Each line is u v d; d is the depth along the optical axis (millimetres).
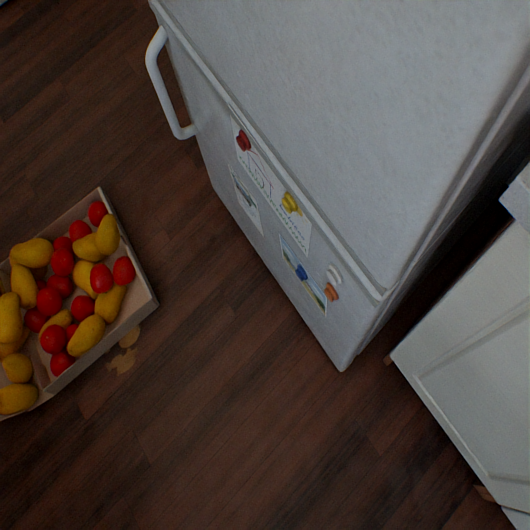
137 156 1393
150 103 1447
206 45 614
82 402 1188
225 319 1229
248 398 1166
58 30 1557
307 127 468
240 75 561
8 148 1430
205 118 870
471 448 880
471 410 773
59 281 1222
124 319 1243
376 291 576
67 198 1366
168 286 1266
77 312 1186
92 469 1139
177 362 1203
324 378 1169
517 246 439
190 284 1264
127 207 1345
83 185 1376
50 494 1128
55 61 1519
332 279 654
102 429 1165
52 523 1109
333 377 1168
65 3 1590
